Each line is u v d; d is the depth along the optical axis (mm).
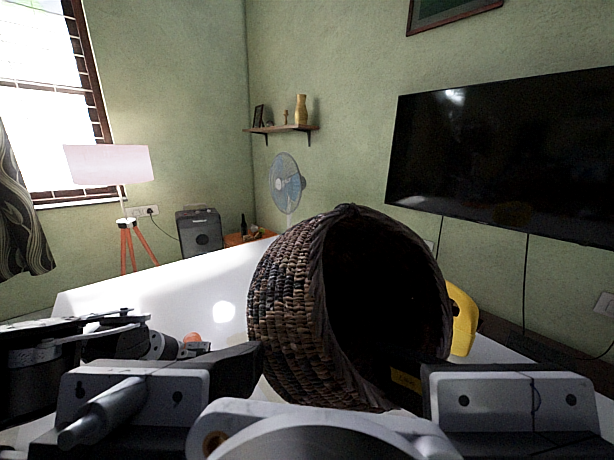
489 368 66
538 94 771
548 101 758
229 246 2083
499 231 987
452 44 970
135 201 1803
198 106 1932
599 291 803
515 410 59
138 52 1586
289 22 1626
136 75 1612
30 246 1369
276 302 127
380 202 1390
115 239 1776
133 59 1578
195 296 679
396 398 104
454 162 1001
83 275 1696
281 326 121
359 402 112
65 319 249
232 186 2329
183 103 1852
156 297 669
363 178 1444
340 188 1600
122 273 1563
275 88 1891
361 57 1285
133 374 63
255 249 1006
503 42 854
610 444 52
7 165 1244
